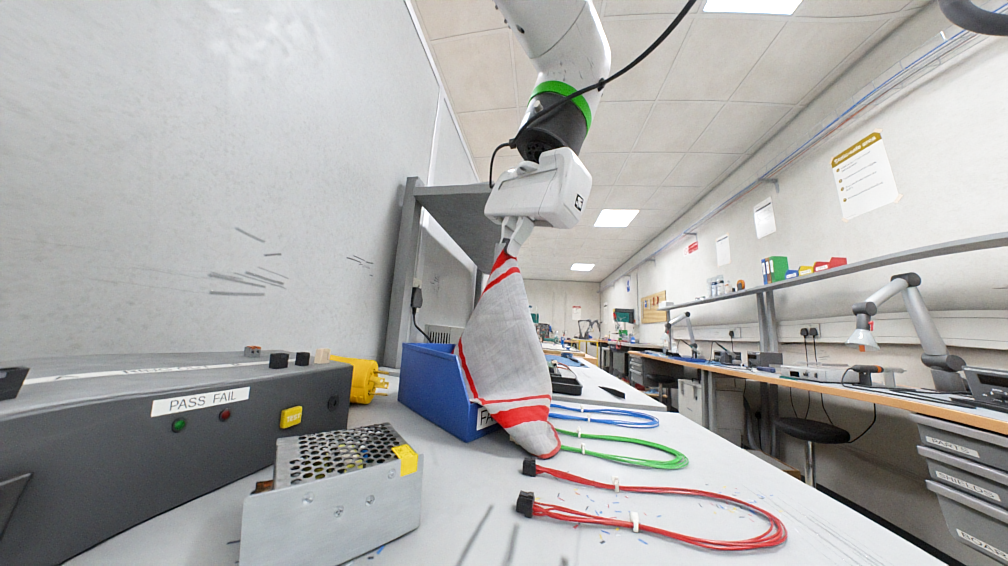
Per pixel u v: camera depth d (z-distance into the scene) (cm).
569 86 30.4
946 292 91.1
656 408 43.4
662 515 15.2
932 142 95.4
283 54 33.0
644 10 127.5
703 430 31.1
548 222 31.1
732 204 243.9
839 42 115.8
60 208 15.2
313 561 9.4
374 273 57.5
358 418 27.3
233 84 27.0
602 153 245.2
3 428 6.7
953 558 88.9
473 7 137.0
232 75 26.8
